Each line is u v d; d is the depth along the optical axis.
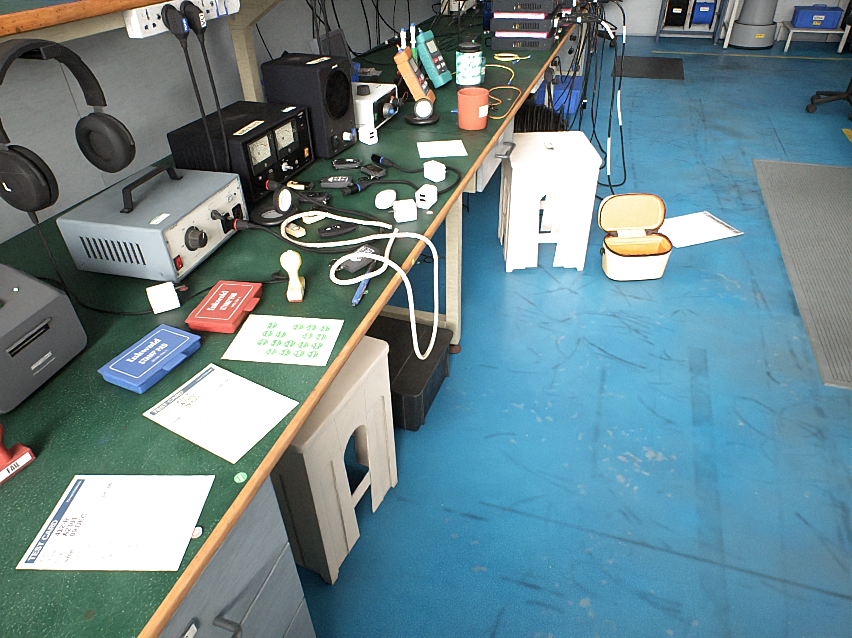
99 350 0.777
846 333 1.884
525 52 2.213
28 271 0.953
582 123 3.703
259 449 0.629
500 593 1.211
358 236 1.025
